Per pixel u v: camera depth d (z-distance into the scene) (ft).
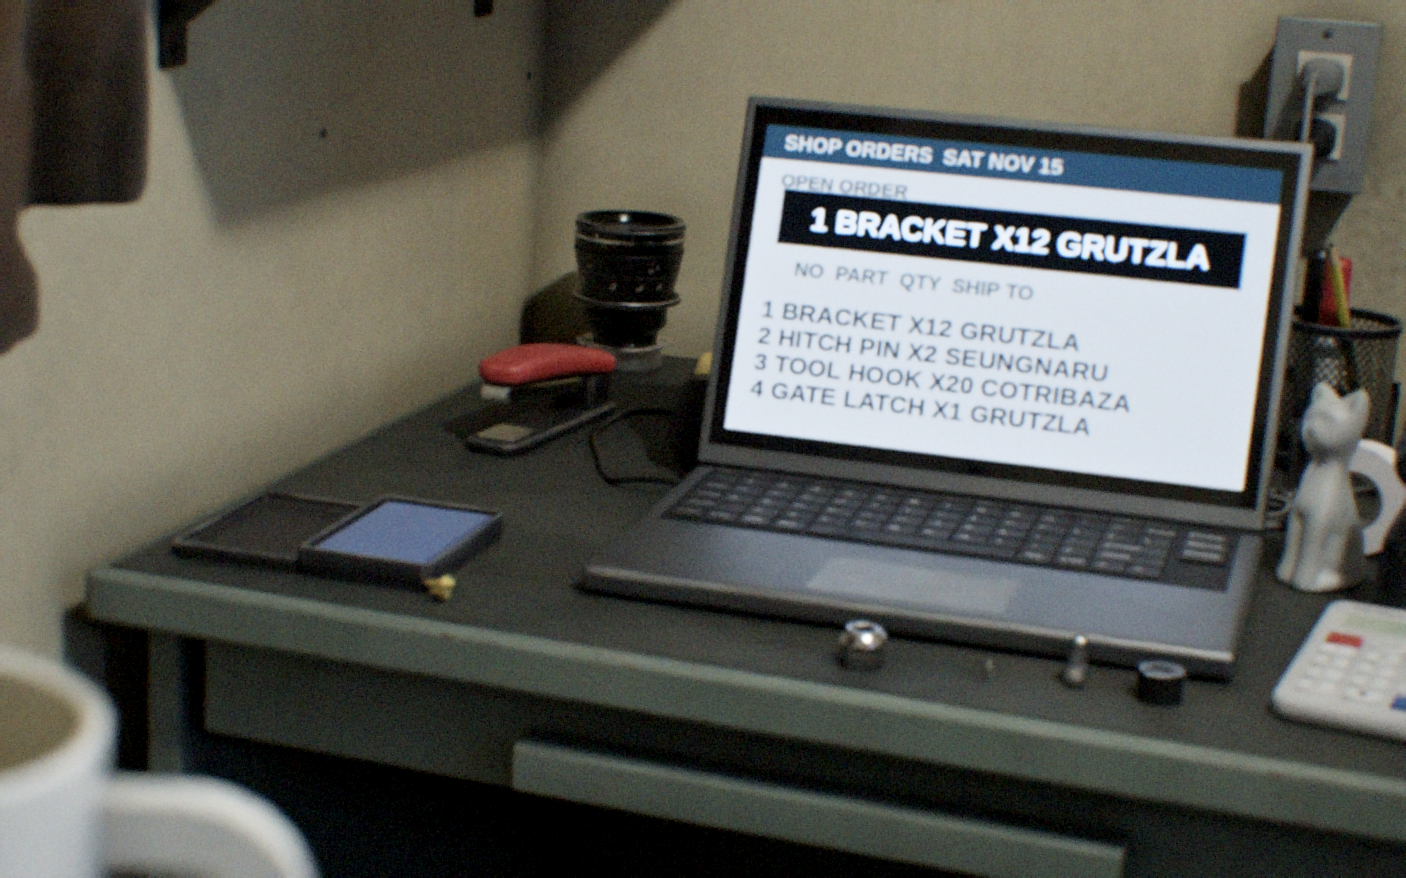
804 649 4.056
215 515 4.599
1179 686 3.889
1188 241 4.723
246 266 4.814
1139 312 4.735
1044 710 3.842
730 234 4.942
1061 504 4.744
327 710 4.290
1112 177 4.768
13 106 3.335
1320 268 5.356
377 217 5.337
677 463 5.129
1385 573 4.329
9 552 4.169
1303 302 5.394
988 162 4.827
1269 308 4.679
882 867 6.152
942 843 3.888
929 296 4.833
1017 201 4.807
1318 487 4.485
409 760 4.261
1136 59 5.656
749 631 4.128
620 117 6.080
